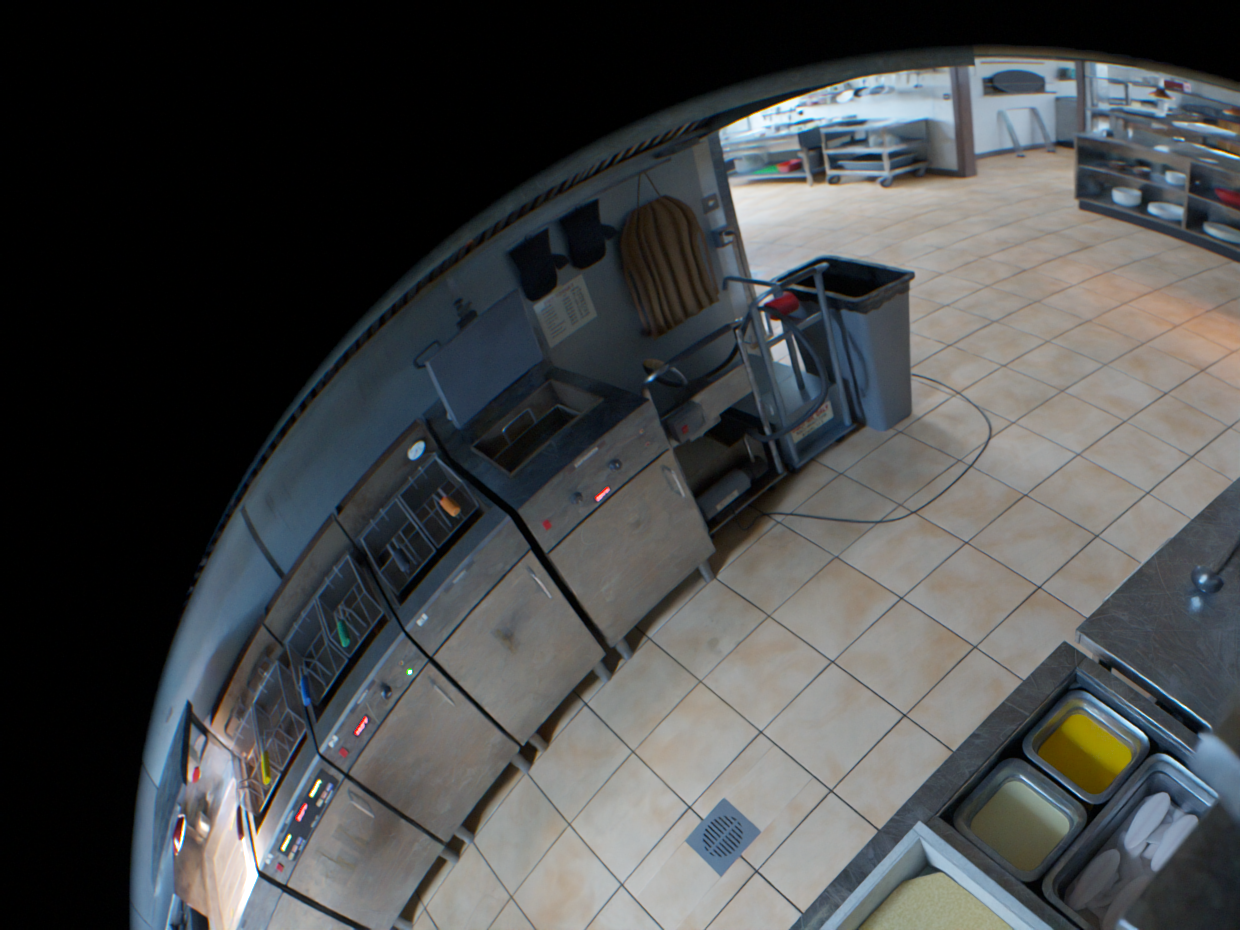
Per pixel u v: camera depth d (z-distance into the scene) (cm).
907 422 273.6
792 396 241.0
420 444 149.3
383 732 163.3
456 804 209.0
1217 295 306.0
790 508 262.6
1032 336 290.4
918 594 249.2
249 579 118.0
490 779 217.3
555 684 217.9
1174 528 255.1
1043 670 137.9
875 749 234.9
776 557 256.2
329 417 104.1
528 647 197.3
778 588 252.3
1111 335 290.6
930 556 253.4
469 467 167.8
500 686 197.0
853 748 235.2
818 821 229.5
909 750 234.4
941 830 130.7
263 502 96.7
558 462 162.0
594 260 155.8
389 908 202.8
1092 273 310.8
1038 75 260.4
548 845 230.9
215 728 125.1
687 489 206.5
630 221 149.5
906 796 230.7
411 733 174.3
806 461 269.5
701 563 243.5
